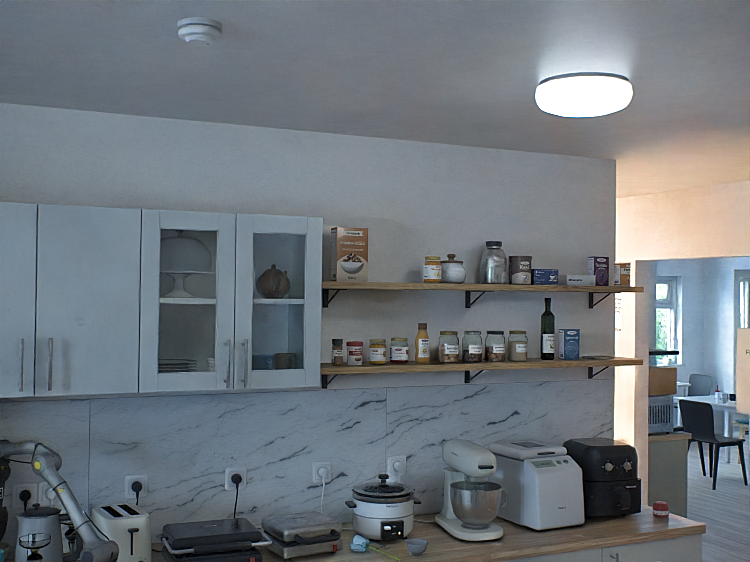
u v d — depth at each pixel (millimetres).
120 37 2334
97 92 2994
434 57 2495
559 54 2448
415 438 3862
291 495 3620
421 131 3647
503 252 3890
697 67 2569
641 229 5850
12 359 2883
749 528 7220
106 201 3334
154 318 3075
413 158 3881
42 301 2923
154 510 3389
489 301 4037
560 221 4207
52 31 2287
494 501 3482
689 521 3816
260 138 3589
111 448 3324
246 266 3215
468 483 3532
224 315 3179
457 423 3950
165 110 3282
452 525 3563
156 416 3395
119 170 3355
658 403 6158
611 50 2401
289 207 3638
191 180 3469
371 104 3132
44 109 3245
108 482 3318
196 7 2078
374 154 3802
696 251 5416
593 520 3813
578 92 2634
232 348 3191
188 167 3465
